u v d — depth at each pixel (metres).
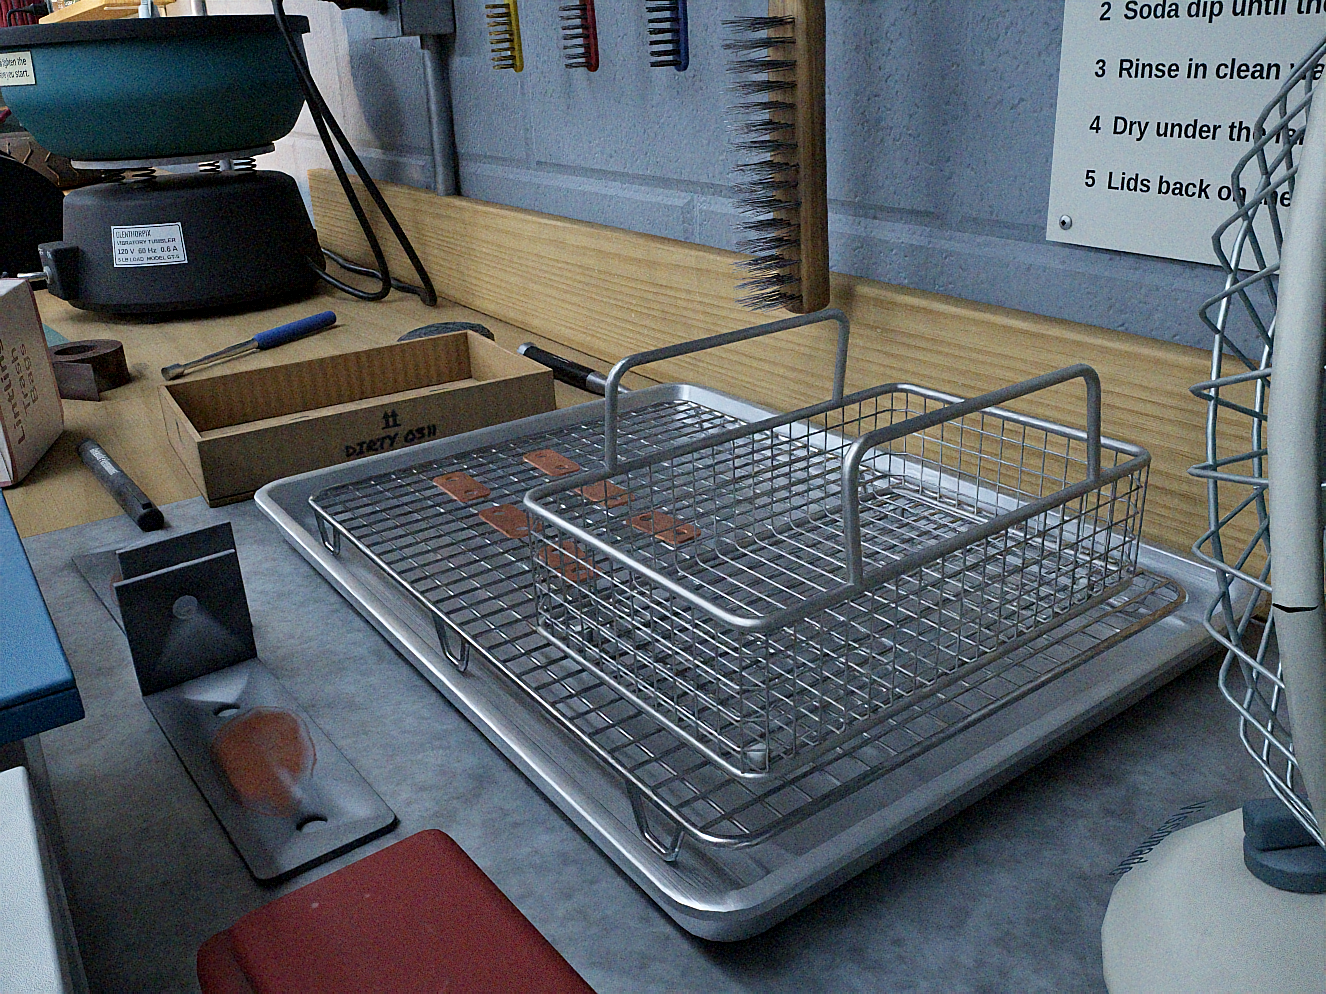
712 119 0.620
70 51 0.821
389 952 0.217
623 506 0.507
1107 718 0.329
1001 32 0.448
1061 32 0.425
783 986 0.250
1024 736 0.293
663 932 0.267
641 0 0.648
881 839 0.262
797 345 0.572
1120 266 0.431
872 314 0.520
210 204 0.904
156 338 0.871
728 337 0.361
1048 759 0.324
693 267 0.633
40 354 0.626
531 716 0.351
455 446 0.538
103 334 0.893
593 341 0.753
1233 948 0.222
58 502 0.549
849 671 0.319
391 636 0.364
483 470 0.546
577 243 0.738
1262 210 0.371
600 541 0.301
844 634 0.391
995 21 0.449
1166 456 0.408
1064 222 0.437
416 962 0.214
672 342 0.671
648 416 0.600
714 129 0.620
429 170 0.978
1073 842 0.290
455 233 0.903
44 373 0.629
